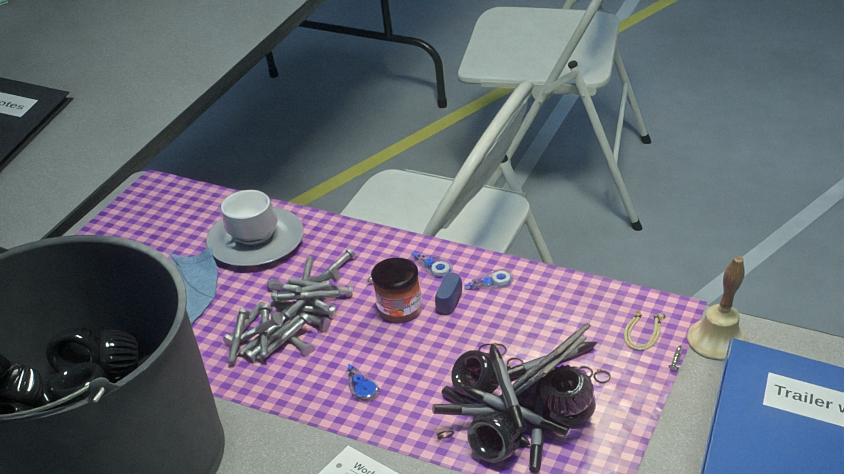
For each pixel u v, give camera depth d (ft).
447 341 4.396
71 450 3.227
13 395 3.585
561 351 3.709
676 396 4.133
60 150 5.546
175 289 3.536
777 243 8.428
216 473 3.921
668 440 3.971
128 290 3.806
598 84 7.662
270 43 6.435
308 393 4.202
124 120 5.743
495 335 4.413
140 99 5.899
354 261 4.797
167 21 6.574
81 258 3.693
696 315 4.465
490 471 3.885
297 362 4.332
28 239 4.995
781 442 3.786
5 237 5.012
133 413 3.258
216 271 4.752
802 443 3.793
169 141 5.896
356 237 4.925
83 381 3.820
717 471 3.664
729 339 4.238
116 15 6.655
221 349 4.402
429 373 4.263
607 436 3.991
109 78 6.080
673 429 4.009
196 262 4.808
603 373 4.233
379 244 4.882
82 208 5.204
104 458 3.323
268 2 6.722
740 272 3.979
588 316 4.481
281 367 4.314
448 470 3.898
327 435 4.041
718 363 4.258
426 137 9.703
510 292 4.609
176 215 5.094
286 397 4.190
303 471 3.915
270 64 10.458
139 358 4.109
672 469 3.869
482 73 7.793
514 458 3.926
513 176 6.677
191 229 5.009
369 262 4.789
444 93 9.948
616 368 4.251
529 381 3.810
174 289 3.561
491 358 4.009
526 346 4.359
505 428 3.779
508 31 8.277
